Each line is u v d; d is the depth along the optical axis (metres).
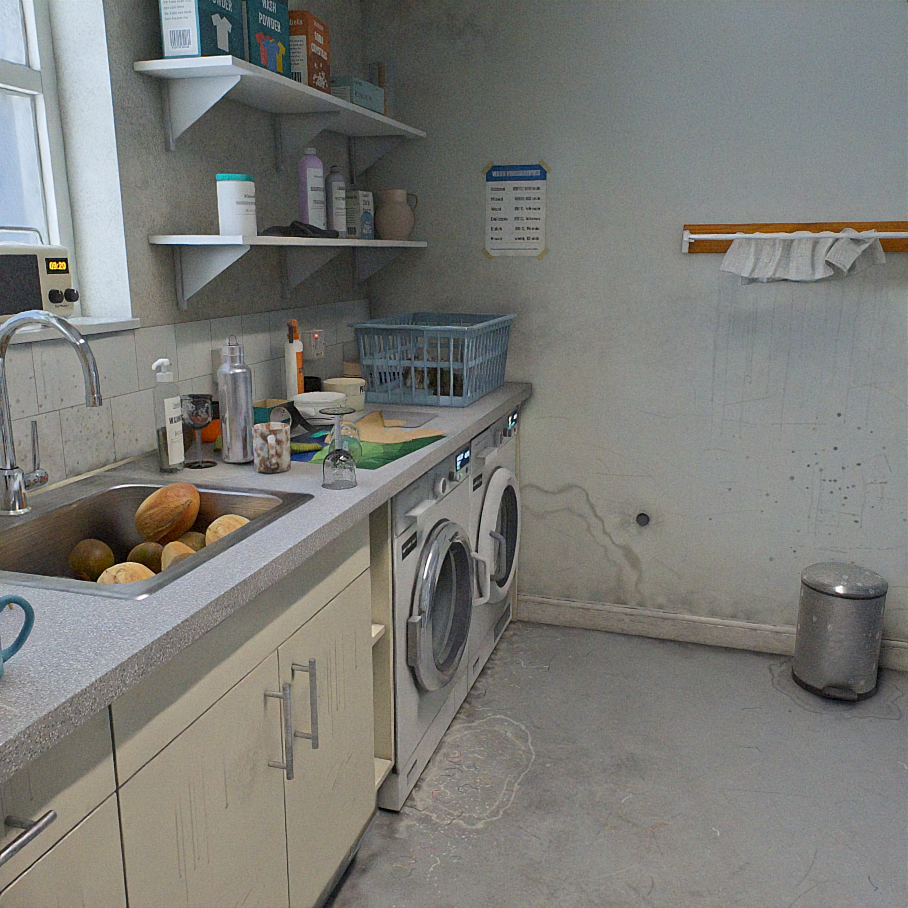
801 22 2.575
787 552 2.922
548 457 3.099
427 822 2.118
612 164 2.817
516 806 2.178
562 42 2.782
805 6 2.564
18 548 1.481
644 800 2.204
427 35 2.903
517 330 3.031
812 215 2.677
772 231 2.701
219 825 1.296
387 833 2.078
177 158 2.030
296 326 2.412
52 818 0.894
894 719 2.590
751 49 2.628
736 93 2.666
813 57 2.585
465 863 1.978
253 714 1.370
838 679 2.680
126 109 1.852
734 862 1.986
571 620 3.201
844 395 2.762
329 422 2.308
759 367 2.819
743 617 3.016
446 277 3.065
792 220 2.696
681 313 2.854
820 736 2.497
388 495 1.764
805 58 2.592
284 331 2.561
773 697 2.711
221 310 2.248
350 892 1.891
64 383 1.718
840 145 2.614
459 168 2.967
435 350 3.138
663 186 2.785
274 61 2.114
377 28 2.947
